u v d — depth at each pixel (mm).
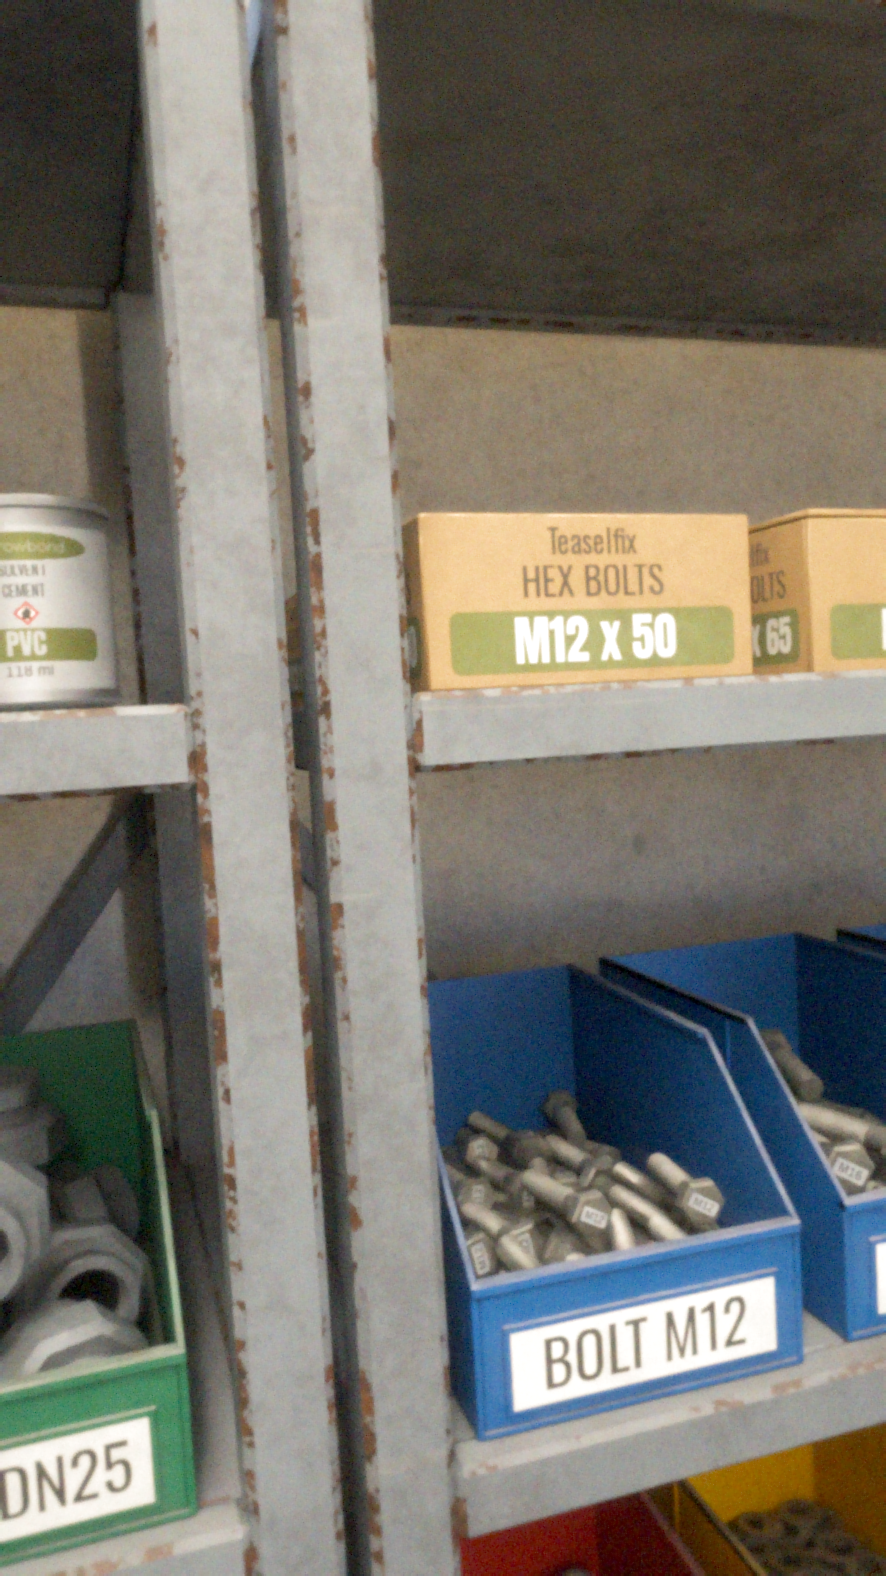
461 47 489
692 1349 475
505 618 454
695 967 745
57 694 405
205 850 398
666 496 899
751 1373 486
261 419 394
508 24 474
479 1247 519
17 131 537
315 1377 417
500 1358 452
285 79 393
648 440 892
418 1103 423
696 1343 476
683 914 922
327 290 399
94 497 772
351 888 412
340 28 395
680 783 915
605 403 880
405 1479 429
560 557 460
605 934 902
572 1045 715
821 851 958
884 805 975
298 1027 408
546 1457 446
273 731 400
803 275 778
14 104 514
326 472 402
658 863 913
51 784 379
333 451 402
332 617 405
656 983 654
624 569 470
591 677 467
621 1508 694
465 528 446
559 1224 571
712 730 452
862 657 504
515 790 873
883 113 565
